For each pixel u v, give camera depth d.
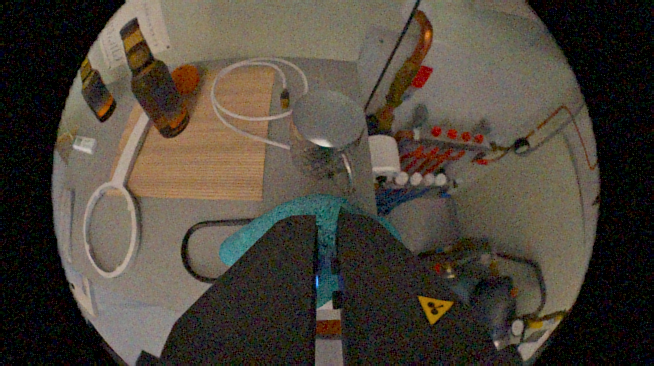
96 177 0.280
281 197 0.321
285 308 0.053
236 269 0.066
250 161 0.328
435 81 0.465
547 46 0.229
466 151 0.621
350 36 0.379
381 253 0.072
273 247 0.076
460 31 0.334
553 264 0.527
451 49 0.370
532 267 0.648
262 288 0.059
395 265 0.067
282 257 0.071
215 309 0.050
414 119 0.608
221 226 0.296
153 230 0.276
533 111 0.501
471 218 1.108
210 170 0.315
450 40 0.362
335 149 0.243
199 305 0.051
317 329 0.835
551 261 0.543
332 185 0.337
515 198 0.799
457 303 0.050
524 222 0.735
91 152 0.283
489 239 0.696
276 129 0.357
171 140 0.322
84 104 0.366
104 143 0.304
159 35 0.298
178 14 0.272
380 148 0.496
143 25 0.255
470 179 1.076
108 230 0.258
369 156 0.362
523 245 0.725
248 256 0.072
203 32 0.331
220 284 0.059
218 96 0.361
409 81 0.371
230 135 0.338
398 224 1.269
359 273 0.064
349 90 0.405
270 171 0.332
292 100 0.380
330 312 0.277
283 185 0.328
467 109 0.548
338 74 0.417
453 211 1.274
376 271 0.065
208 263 0.276
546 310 0.483
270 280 0.062
